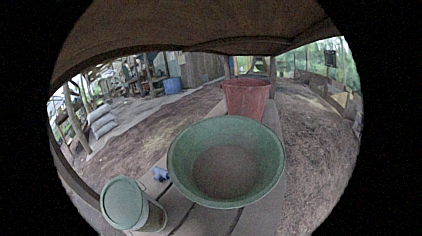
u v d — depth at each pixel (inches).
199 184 11.31
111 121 45.29
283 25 4.29
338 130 13.74
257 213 6.24
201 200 5.86
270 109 27.10
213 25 6.89
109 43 3.70
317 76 59.51
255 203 7.53
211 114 29.30
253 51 23.94
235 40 10.82
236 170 12.48
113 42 3.98
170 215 7.23
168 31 6.67
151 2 2.05
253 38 9.49
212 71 128.16
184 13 4.17
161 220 5.50
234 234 4.54
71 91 20.29
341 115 18.08
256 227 4.59
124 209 3.44
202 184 11.27
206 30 8.15
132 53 8.52
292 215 5.73
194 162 14.84
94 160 20.96
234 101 18.31
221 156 15.32
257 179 10.16
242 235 4.16
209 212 7.70
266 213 5.78
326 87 38.01
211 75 127.12
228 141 17.43
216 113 29.46
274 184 5.59
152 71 119.47
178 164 10.93
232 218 6.55
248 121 14.99
